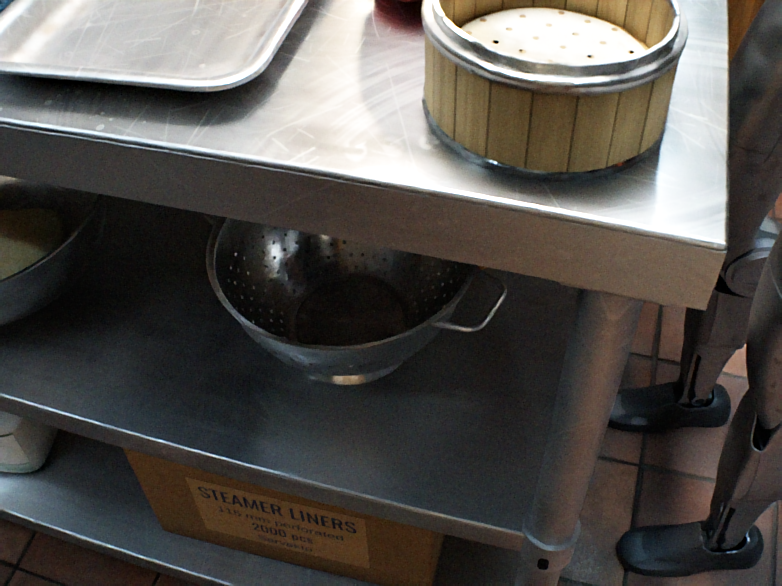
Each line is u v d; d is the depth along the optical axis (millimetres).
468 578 994
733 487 965
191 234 943
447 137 428
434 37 398
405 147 431
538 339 836
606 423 565
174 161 445
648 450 1269
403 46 495
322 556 966
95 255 924
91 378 812
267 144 435
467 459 748
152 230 949
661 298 418
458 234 426
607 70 372
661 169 418
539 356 822
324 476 738
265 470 744
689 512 1196
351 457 751
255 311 801
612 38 450
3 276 842
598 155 403
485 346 832
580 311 490
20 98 472
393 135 438
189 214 965
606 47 445
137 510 1058
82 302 878
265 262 833
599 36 452
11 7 502
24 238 869
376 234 442
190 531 1014
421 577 943
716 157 424
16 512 1054
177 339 843
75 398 796
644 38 448
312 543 946
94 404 791
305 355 698
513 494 723
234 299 775
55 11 527
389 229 437
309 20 518
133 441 779
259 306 810
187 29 514
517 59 373
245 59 487
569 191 407
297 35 506
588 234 402
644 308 1457
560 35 453
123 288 891
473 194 407
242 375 813
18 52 497
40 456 1086
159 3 538
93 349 836
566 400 548
